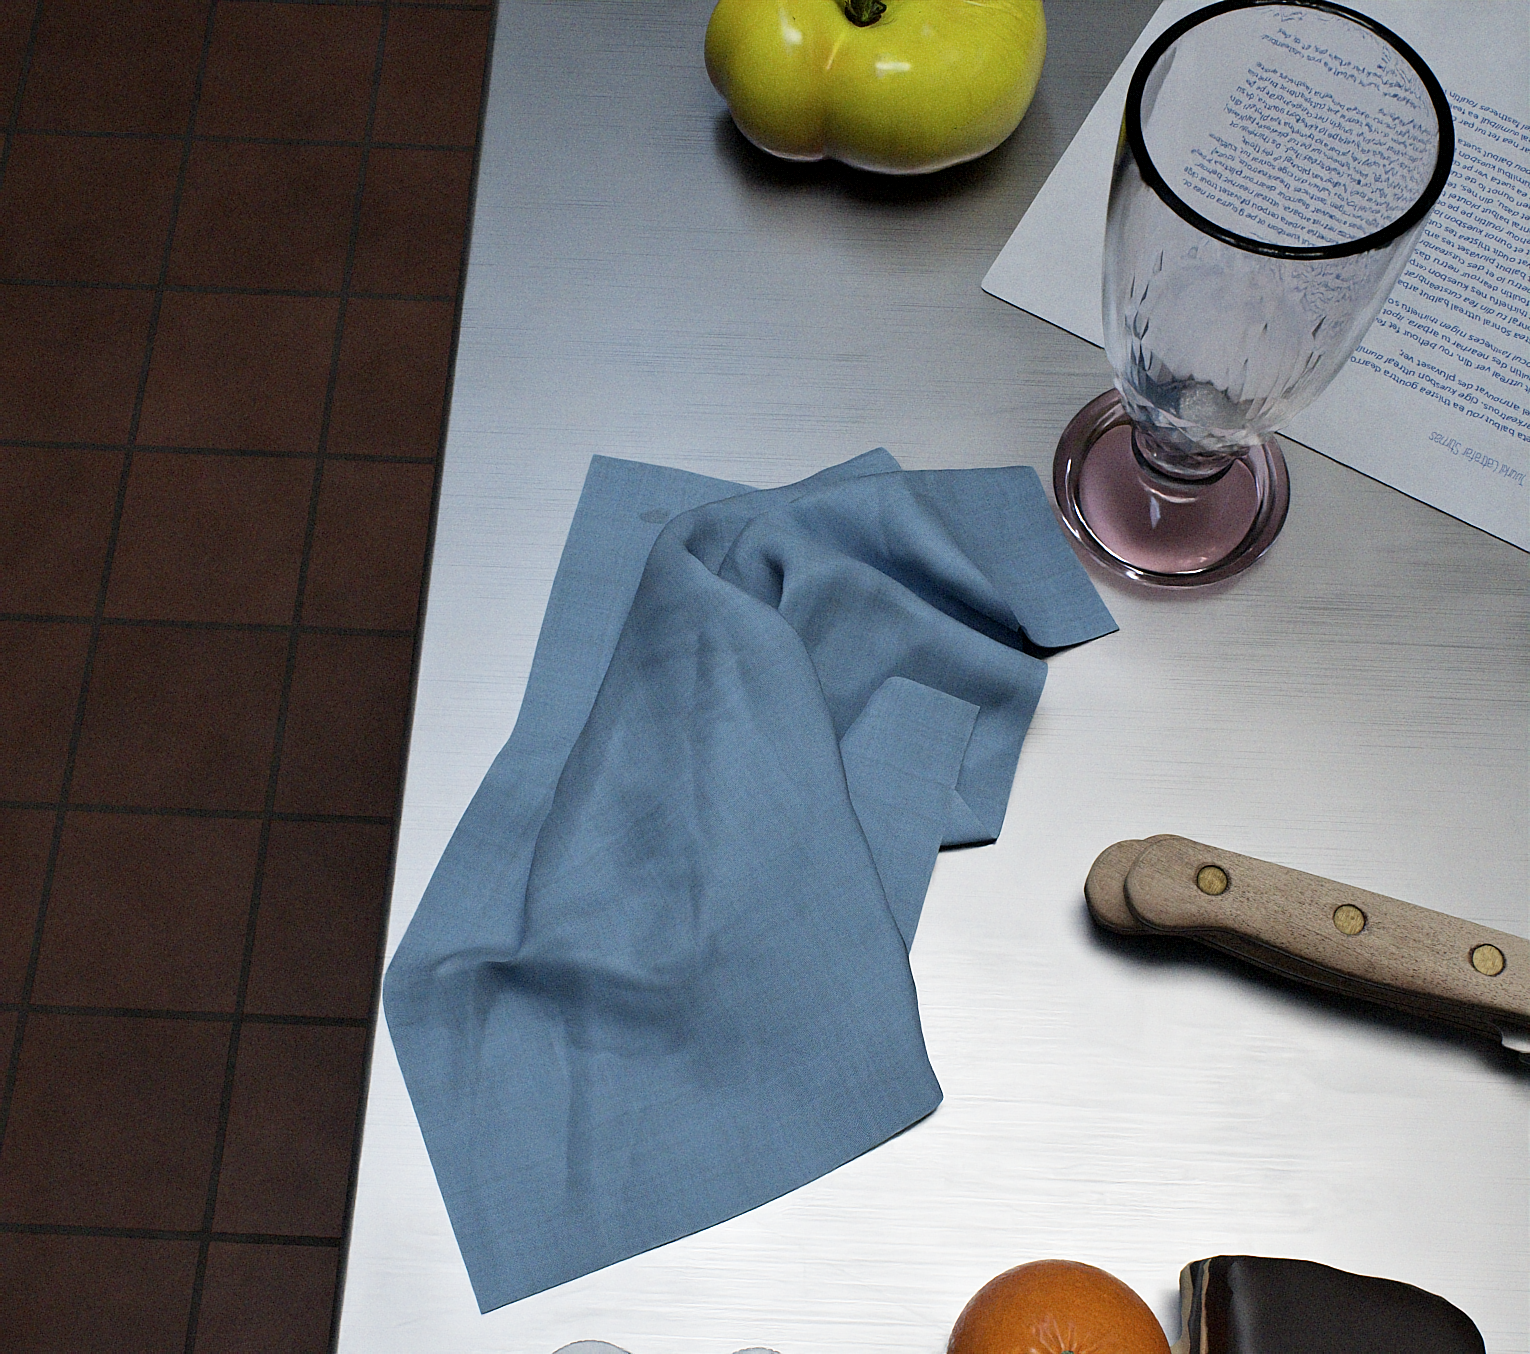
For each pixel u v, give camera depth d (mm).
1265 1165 638
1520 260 768
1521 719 697
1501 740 694
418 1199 632
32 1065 1566
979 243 771
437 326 1826
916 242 771
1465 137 790
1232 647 707
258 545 1740
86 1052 1571
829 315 758
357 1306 620
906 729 678
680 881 643
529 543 721
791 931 641
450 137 1906
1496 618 712
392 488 1762
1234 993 659
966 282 764
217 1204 1527
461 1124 640
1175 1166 638
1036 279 764
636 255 768
